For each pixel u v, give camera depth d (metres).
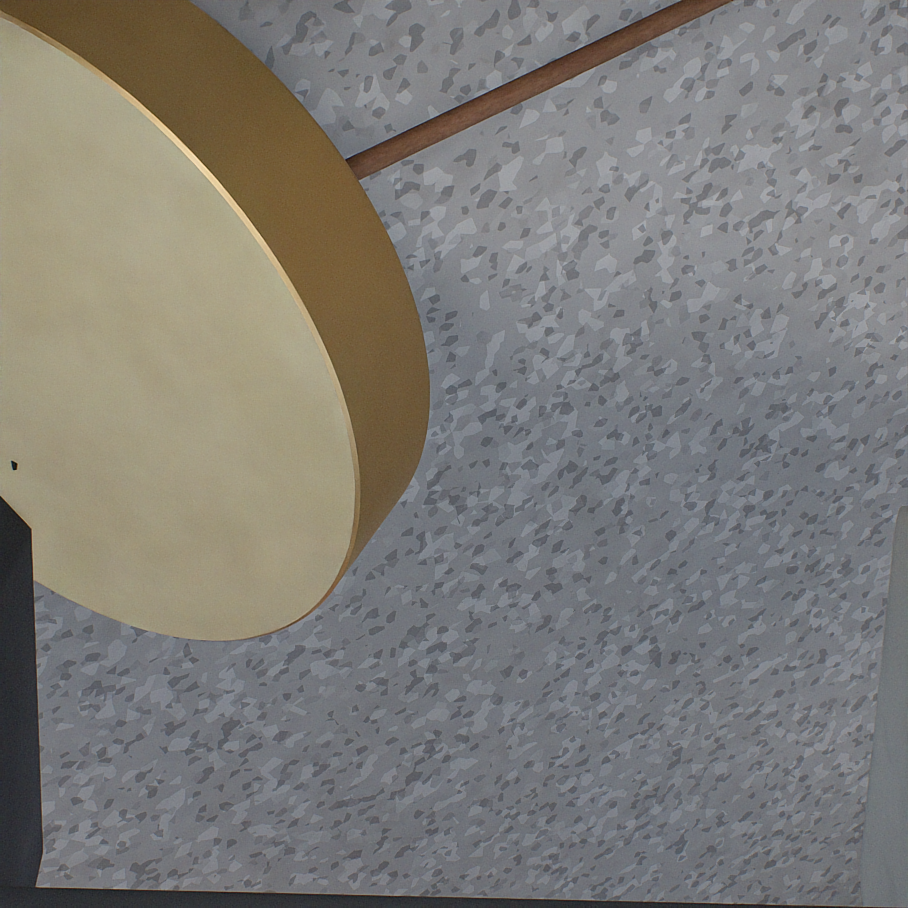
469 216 0.251
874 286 0.288
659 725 0.324
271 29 0.224
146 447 0.193
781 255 0.277
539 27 0.239
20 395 0.198
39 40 0.170
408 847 0.315
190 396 0.186
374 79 0.234
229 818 0.294
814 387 0.294
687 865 0.349
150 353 0.185
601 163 0.254
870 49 0.262
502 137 0.246
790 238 0.275
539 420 0.275
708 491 0.297
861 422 0.303
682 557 0.303
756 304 0.280
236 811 0.294
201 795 0.289
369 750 0.299
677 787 0.335
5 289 0.191
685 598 0.309
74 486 0.202
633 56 0.247
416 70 0.235
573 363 0.272
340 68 0.231
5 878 0.107
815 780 0.351
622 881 0.344
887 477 0.313
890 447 0.309
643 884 0.347
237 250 0.172
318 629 0.280
